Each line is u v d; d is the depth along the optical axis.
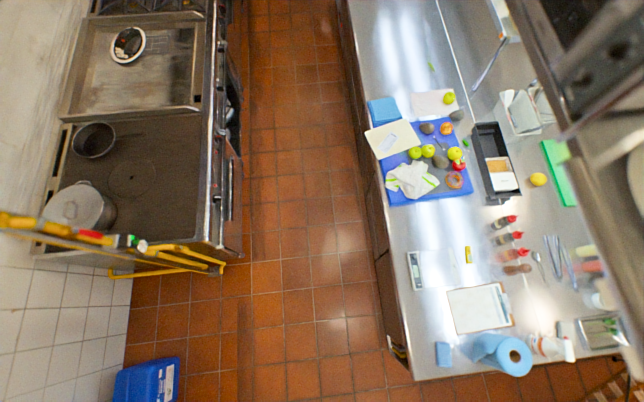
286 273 2.364
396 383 2.120
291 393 2.085
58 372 1.631
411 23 2.196
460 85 2.009
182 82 1.900
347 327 2.239
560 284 1.573
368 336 2.221
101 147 1.707
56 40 1.839
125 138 1.664
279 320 2.245
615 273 0.743
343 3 2.683
